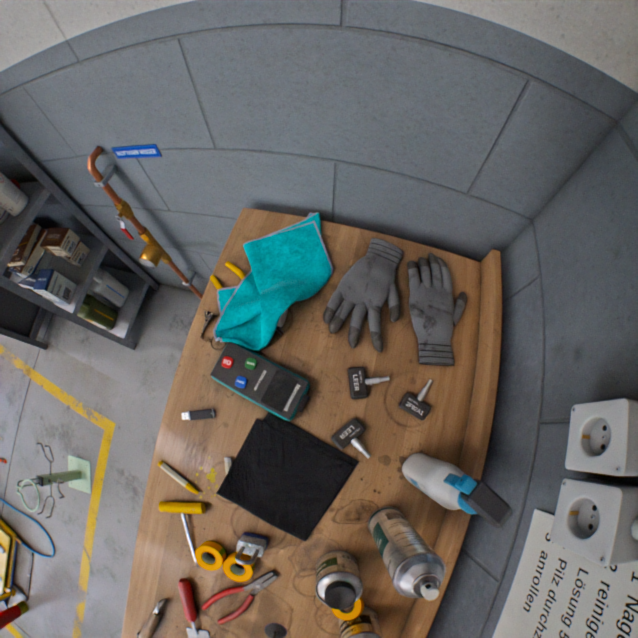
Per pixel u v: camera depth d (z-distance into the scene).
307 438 0.460
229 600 0.349
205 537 0.396
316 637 0.321
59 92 0.339
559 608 0.141
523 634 0.156
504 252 0.548
